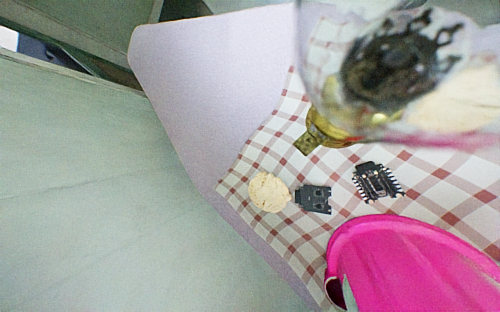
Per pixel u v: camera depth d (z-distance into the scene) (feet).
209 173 0.981
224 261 0.897
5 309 0.503
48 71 1.702
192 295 0.705
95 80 1.999
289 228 0.787
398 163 0.610
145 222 0.854
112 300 0.590
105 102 1.736
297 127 0.748
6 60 1.515
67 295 0.559
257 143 0.828
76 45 3.940
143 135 1.555
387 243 0.537
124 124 1.553
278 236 0.812
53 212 0.717
